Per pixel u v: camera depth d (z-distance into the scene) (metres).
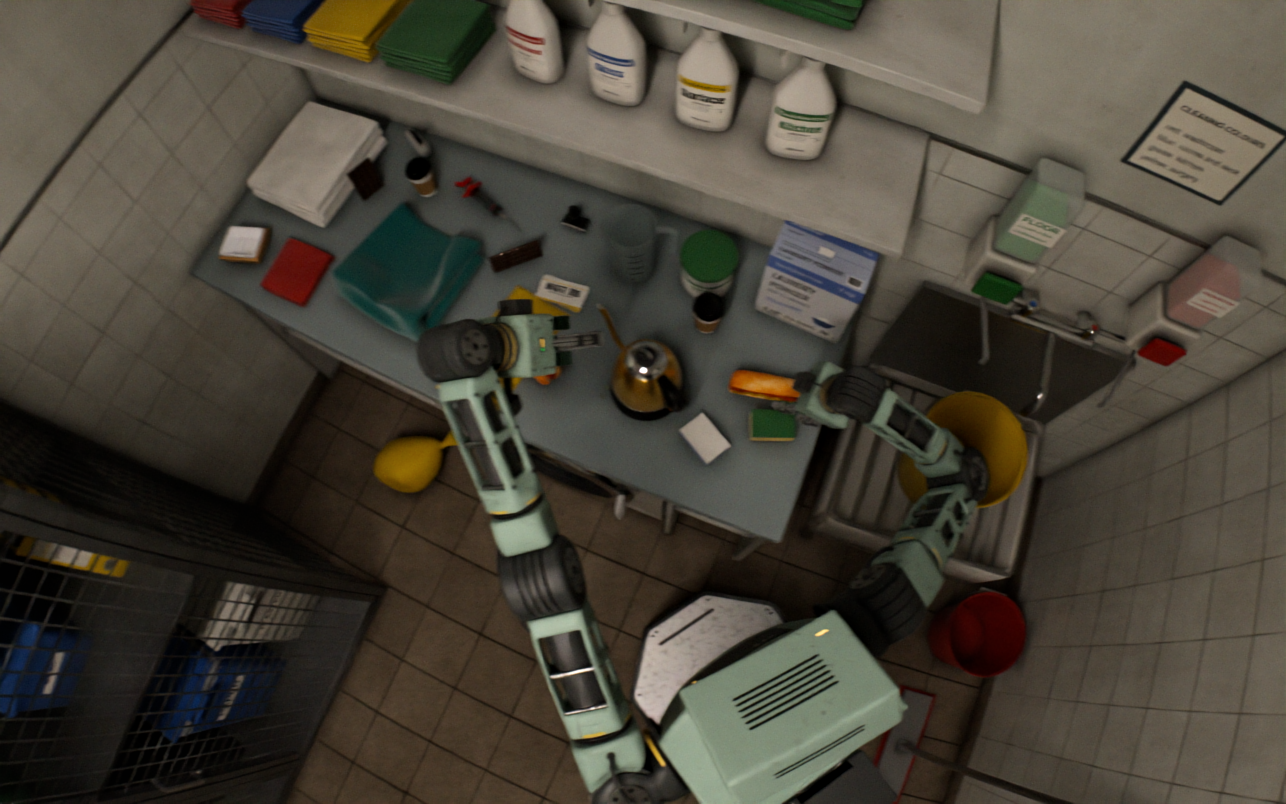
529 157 1.733
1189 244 1.044
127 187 1.356
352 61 1.238
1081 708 1.331
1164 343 1.117
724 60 1.004
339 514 2.207
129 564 1.186
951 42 0.770
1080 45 0.857
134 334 1.497
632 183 1.649
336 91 1.831
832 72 1.116
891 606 0.867
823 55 0.768
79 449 1.297
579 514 2.219
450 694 1.931
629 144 1.124
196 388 1.775
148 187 1.418
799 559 2.134
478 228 1.677
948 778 1.759
